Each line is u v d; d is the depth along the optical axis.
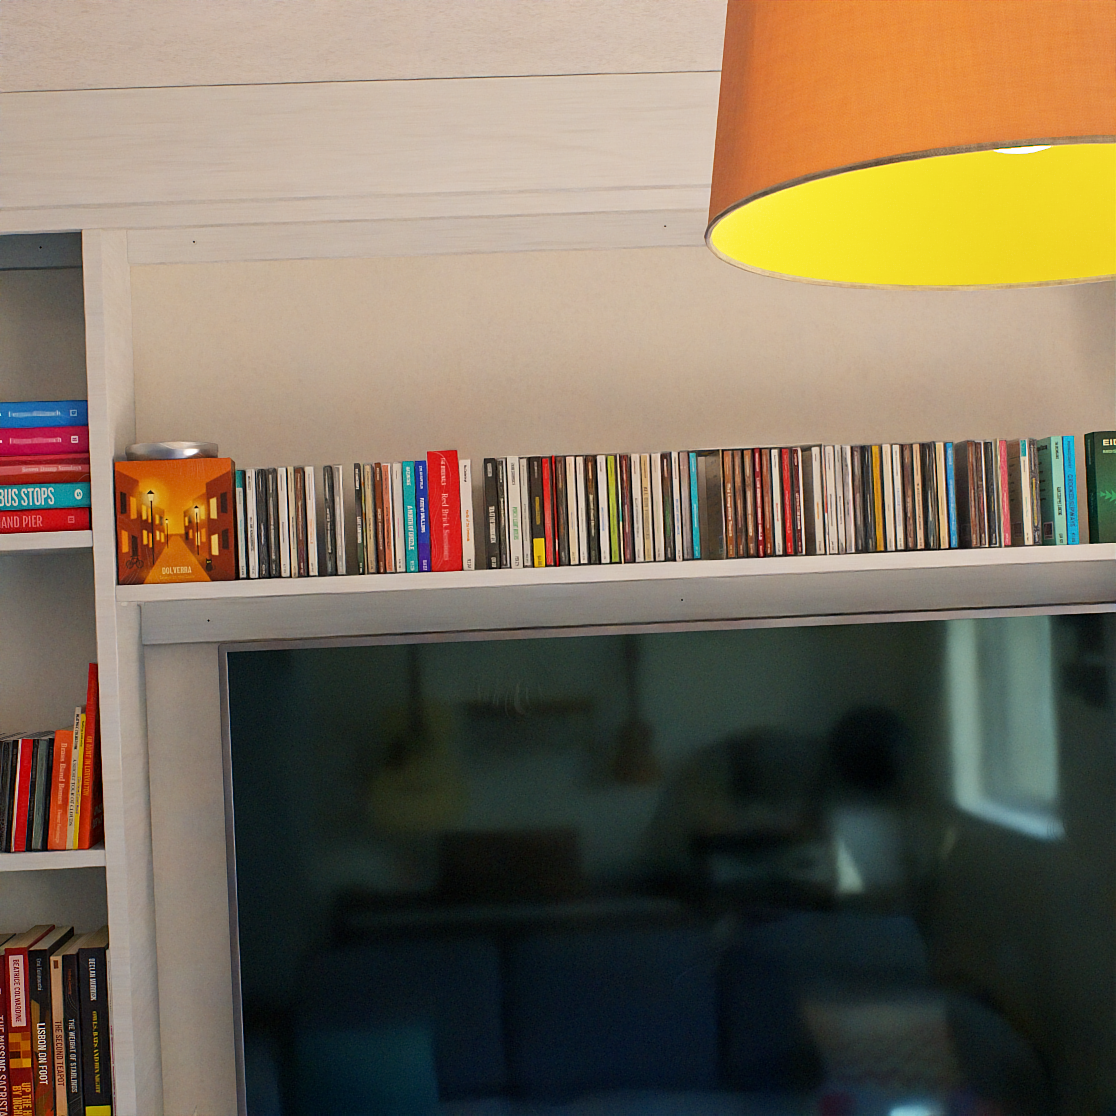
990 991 2.243
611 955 2.218
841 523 2.176
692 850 2.227
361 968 2.201
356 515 2.140
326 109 2.121
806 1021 2.230
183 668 2.308
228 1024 2.301
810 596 2.337
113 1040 2.103
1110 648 2.261
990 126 0.898
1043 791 2.253
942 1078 2.237
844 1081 2.231
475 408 2.336
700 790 2.229
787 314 2.361
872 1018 2.234
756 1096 2.224
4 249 2.291
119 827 2.109
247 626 2.297
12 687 2.296
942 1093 2.237
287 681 2.204
